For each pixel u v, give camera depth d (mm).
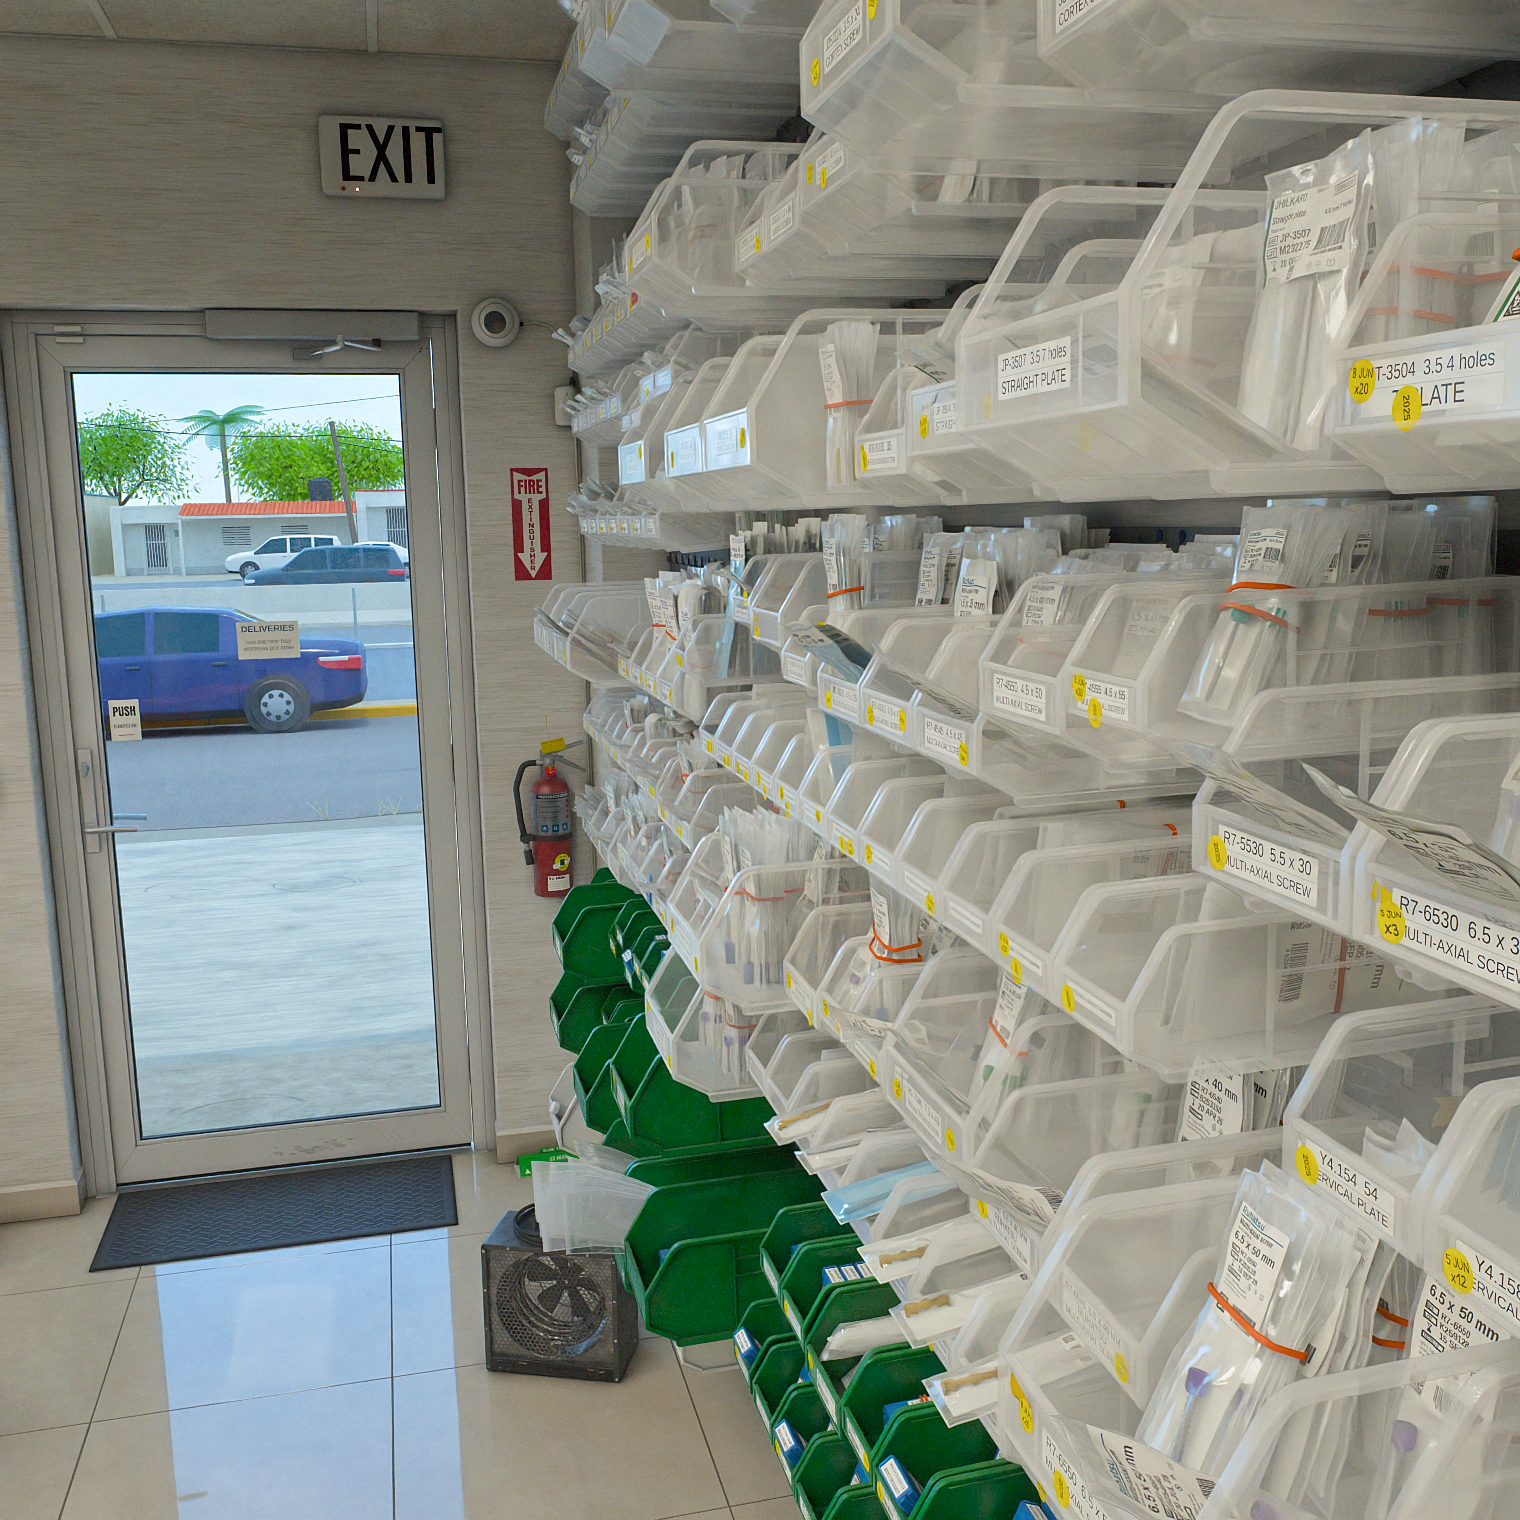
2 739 3735
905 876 1292
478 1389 3133
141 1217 3926
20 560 3766
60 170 3569
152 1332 3374
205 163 3646
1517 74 914
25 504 3755
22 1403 3105
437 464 3996
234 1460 2906
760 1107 2423
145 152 3609
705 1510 2739
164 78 3594
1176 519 1353
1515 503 945
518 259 3866
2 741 3736
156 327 3770
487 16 3448
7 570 3678
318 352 3793
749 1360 2067
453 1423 3016
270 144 3676
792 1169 2564
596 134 2767
